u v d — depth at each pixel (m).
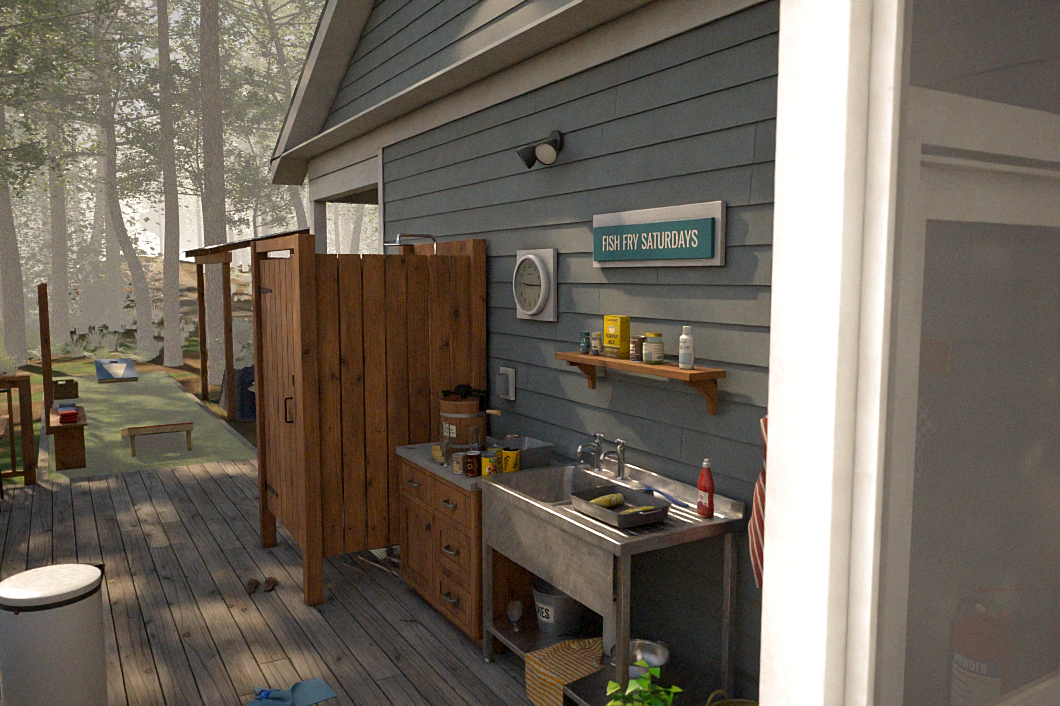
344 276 4.428
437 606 4.206
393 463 4.669
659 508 3.013
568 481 3.937
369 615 4.332
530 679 3.423
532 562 3.334
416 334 4.674
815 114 1.196
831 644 1.237
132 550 5.355
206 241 14.247
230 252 10.422
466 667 3.772
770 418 1.302
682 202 3.354
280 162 8.004
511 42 4.028
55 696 2.903
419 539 4.396
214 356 14.362
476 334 4.834
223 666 3.767
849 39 1.144
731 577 3.099
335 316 4.422
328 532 4.506
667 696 1.581
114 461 7.919
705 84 3.204
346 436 4.512
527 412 4.550
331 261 4.384
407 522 4.536
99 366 14.236
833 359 1.190
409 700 3.466
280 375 4.879
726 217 3.148
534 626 3.738
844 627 1.250
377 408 4.591
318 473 4.412
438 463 4.154
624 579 2.828
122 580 4.829
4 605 2.858
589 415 4.028
